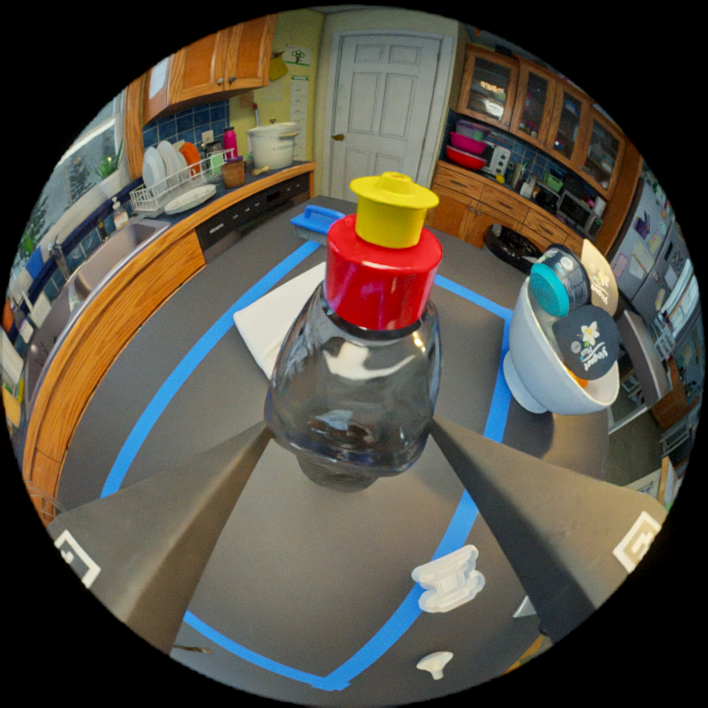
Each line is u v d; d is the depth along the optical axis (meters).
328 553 0.208
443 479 0.263
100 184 0.314
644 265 0.559
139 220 0.540
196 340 0.343
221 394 0.300
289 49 0.426
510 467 0.053
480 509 0.052
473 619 0.137
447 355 0.362
